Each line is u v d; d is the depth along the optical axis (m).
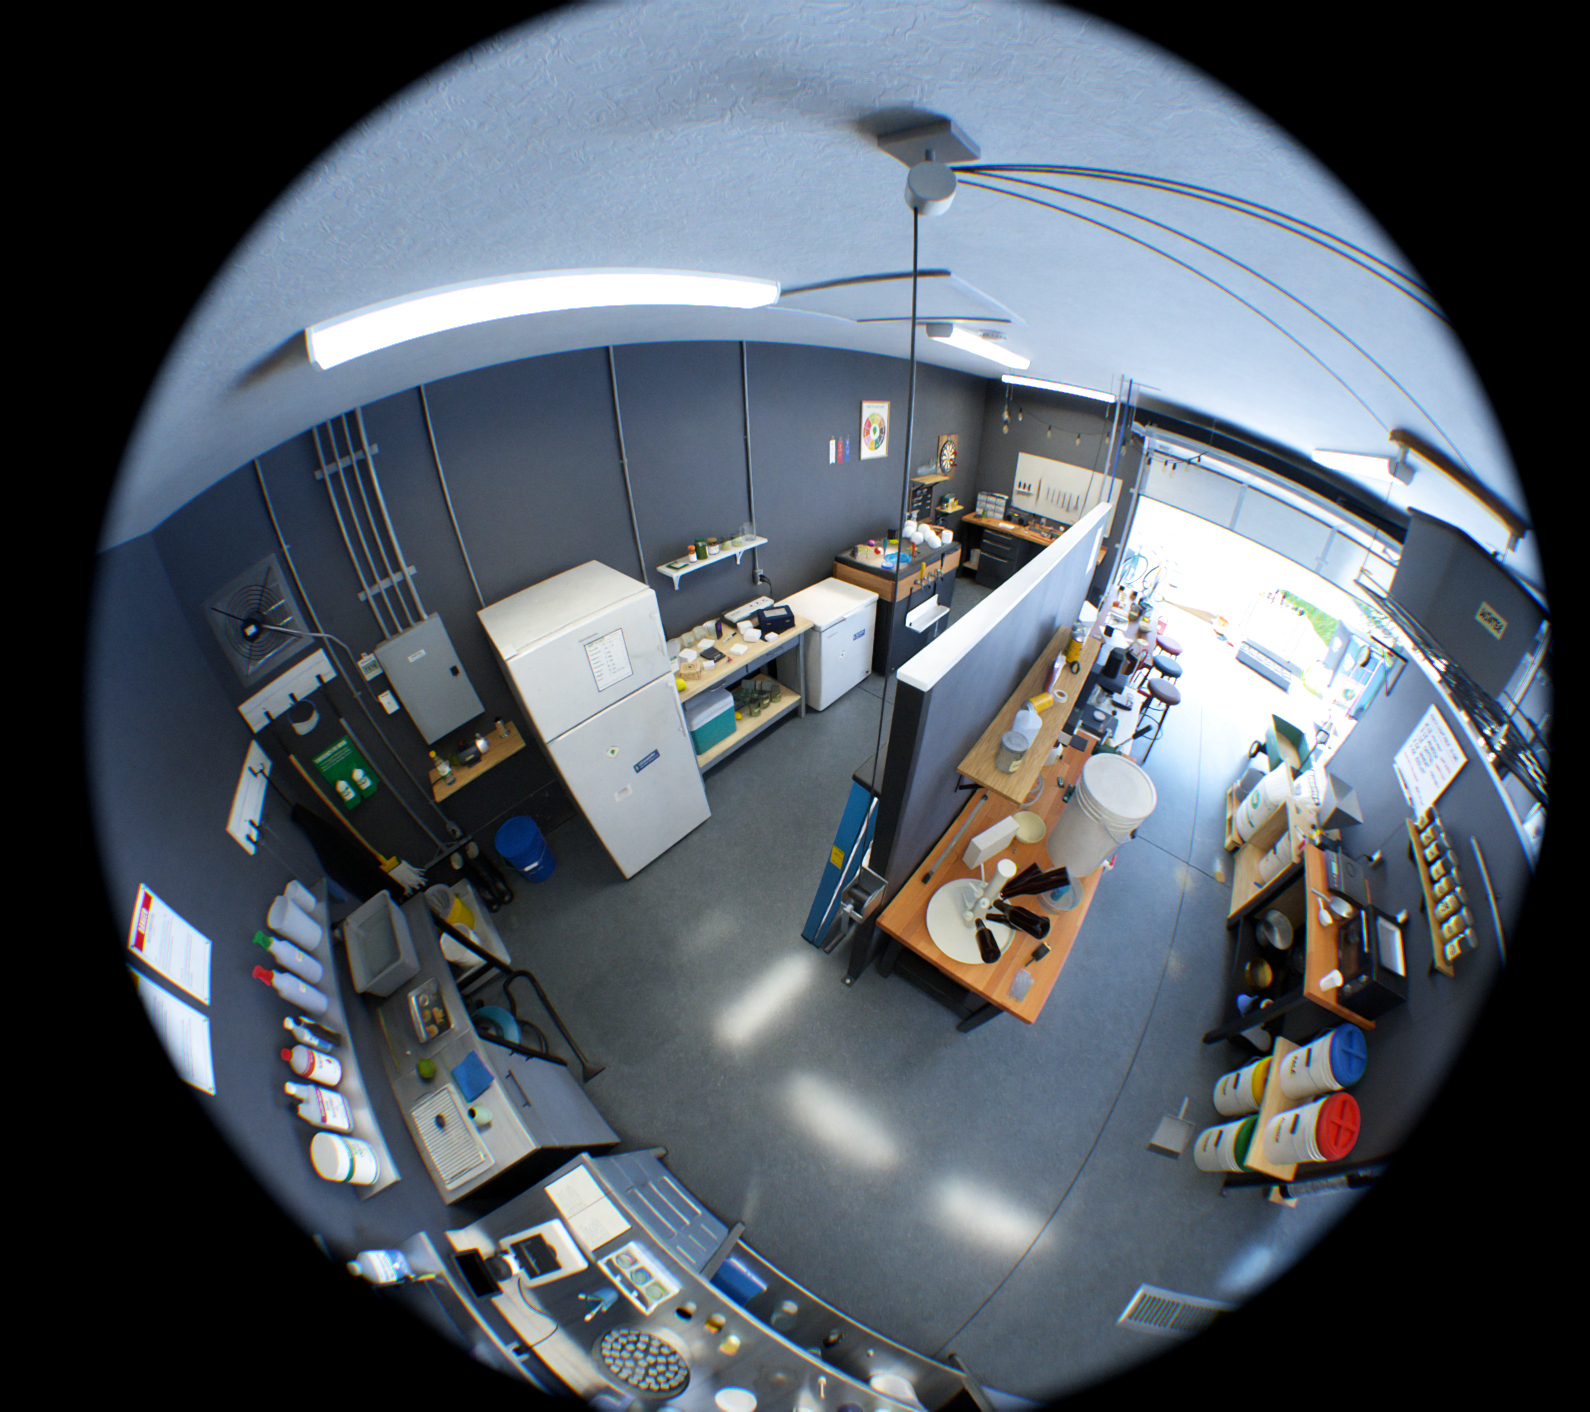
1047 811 1.795
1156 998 1.713
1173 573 6.279
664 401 2.065
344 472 1.004
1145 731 1.483
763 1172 1.255
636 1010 1.852
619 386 1.828
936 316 1.333
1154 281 0.465
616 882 2.451
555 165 0.209
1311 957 0.962
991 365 2.965
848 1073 1.651
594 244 0.483
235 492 0.597
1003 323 1.227
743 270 0.809
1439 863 0.545
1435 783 0.755
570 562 2.123
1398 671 1.280
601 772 1.980
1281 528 2.907
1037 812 1.795
